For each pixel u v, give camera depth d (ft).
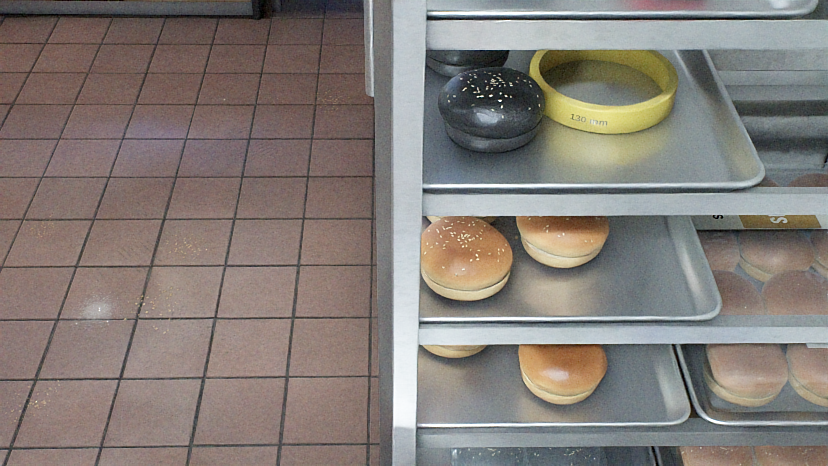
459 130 2.945
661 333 3.102
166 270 8.613
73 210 9.230
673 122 3.129
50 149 9.974
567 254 3.309
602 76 3.338
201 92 10.832
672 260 3.431
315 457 7.110
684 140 3.053
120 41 11.657
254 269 8.638
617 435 3.442
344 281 8.534
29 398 7.514
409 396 3.161
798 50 4.539
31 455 7.100
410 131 2.478
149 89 10.861
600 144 3.031
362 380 7.672
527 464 3.996
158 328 8.075
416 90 2.398
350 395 7.555
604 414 3.587
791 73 4.299
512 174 2.907
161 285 8.466
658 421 3.469
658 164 2.954
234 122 10.391
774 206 2.767
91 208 9.256
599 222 3.338
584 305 3.253
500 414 3.580
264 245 8.885
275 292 8.417
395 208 2.643
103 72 11.126
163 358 7.825
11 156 9.871
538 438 3.444
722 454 3.889
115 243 8.879
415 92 2.402
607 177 2.901
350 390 7.593
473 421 3.554
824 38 2.416
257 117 10.468
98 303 8.291
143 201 9.348
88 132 10.212
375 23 4.391
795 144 4.892
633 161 2.964
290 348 7.938
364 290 8.451
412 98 2.413
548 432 3.525
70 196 9.390
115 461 7.064
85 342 7.948
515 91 2.926
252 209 9.281
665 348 3.764
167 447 7.177
